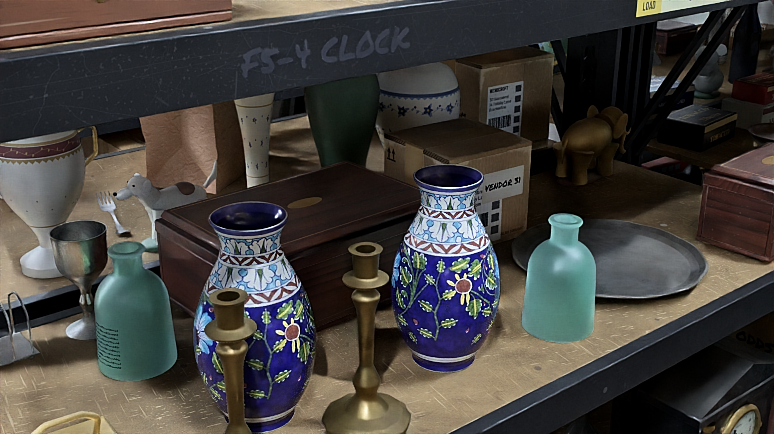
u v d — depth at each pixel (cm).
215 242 125.8
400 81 182.8
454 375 120.8
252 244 100.8
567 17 97.7
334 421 109.1
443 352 118.5
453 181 119.3
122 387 117.9
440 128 163.8
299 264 124.6
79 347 127.1
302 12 80.5
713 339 139.4
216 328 93.3
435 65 185.5
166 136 180.5
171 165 183.4
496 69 193.9
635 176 191.9
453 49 88.8
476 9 89.1
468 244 114.5
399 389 117.7
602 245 155.8
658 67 282.6
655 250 154.0
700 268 146.4
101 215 171.2
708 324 137.0
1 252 155.9
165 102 71.3
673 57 295.5
